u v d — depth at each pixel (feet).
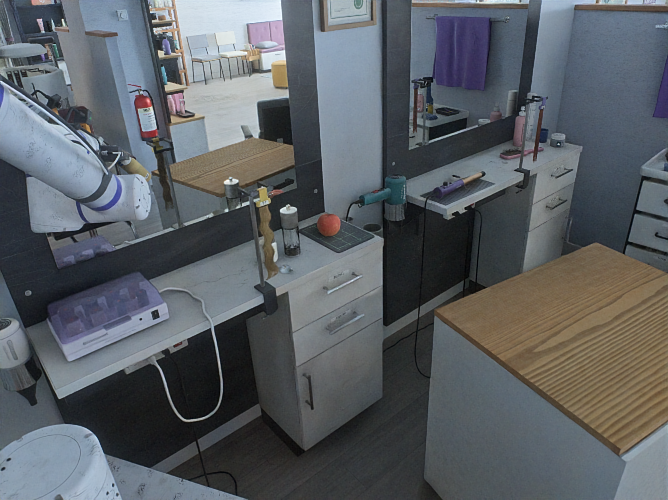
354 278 5.660
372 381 6.801
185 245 5.473
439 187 6.756
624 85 8.921
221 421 6.712
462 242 9.122
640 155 9.110
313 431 6.317
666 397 3.885
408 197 7.013
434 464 5.920
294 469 6.470
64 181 2.830
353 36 6.106
